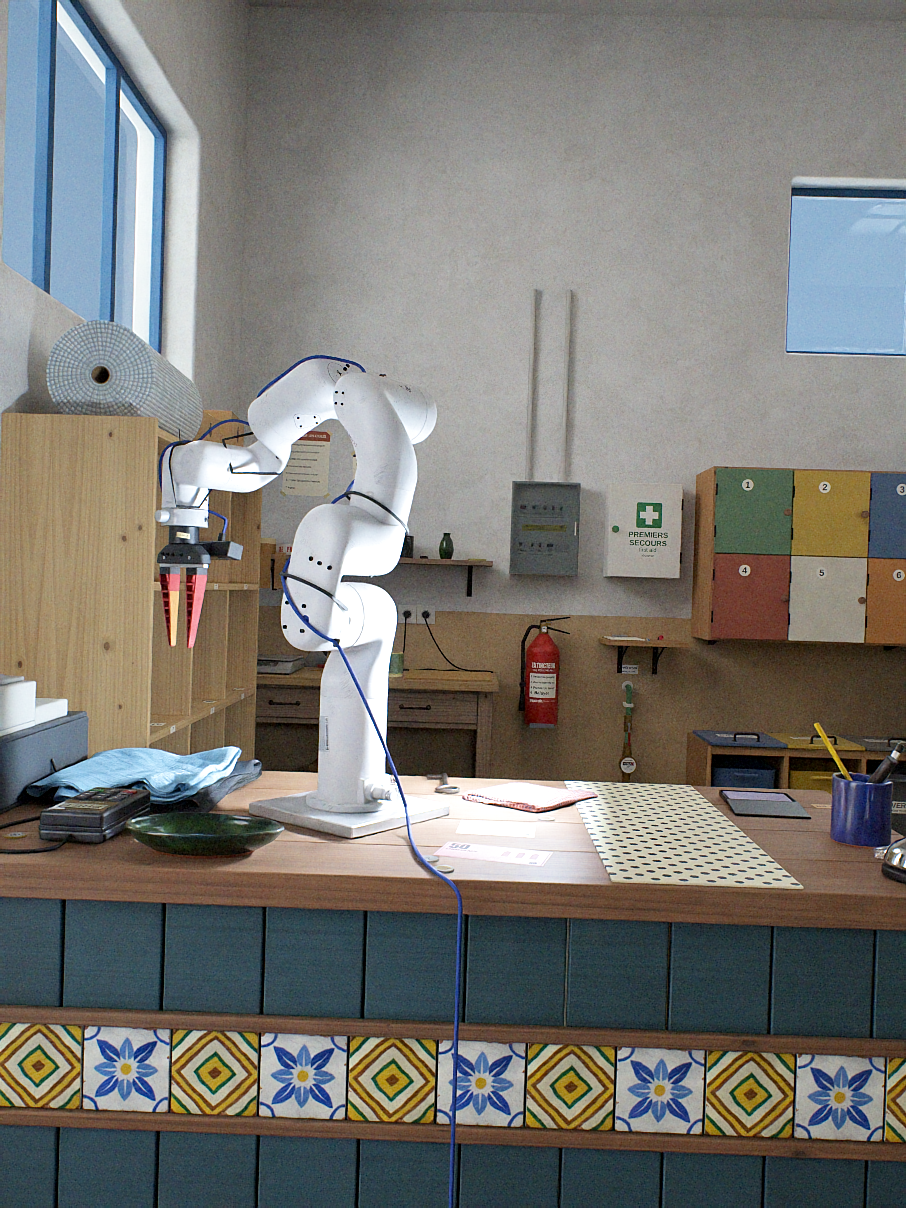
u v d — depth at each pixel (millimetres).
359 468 1396
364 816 1376
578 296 4668
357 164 4677
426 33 4663
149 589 2359
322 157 4679
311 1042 1189
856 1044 1171
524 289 4672
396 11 4664
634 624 4685
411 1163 1196
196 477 1601
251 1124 1184
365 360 4689
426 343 4683
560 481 4657
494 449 4684
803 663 4674
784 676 4676
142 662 2362
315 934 1194
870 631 4310
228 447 1640
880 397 4651
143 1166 1201
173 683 2758
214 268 4199
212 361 4214
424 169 4672
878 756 4276
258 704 4147
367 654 1423
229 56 4332
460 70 4663
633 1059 1182
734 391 4662
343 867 1185
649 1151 1191
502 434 4683
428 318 4681
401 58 4667
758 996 1186
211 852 1196
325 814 1381
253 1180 1200
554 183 4663
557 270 4668
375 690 1420
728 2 4524
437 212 4674
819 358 4653
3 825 1316
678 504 4518
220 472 1615
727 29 4639
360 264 4683
